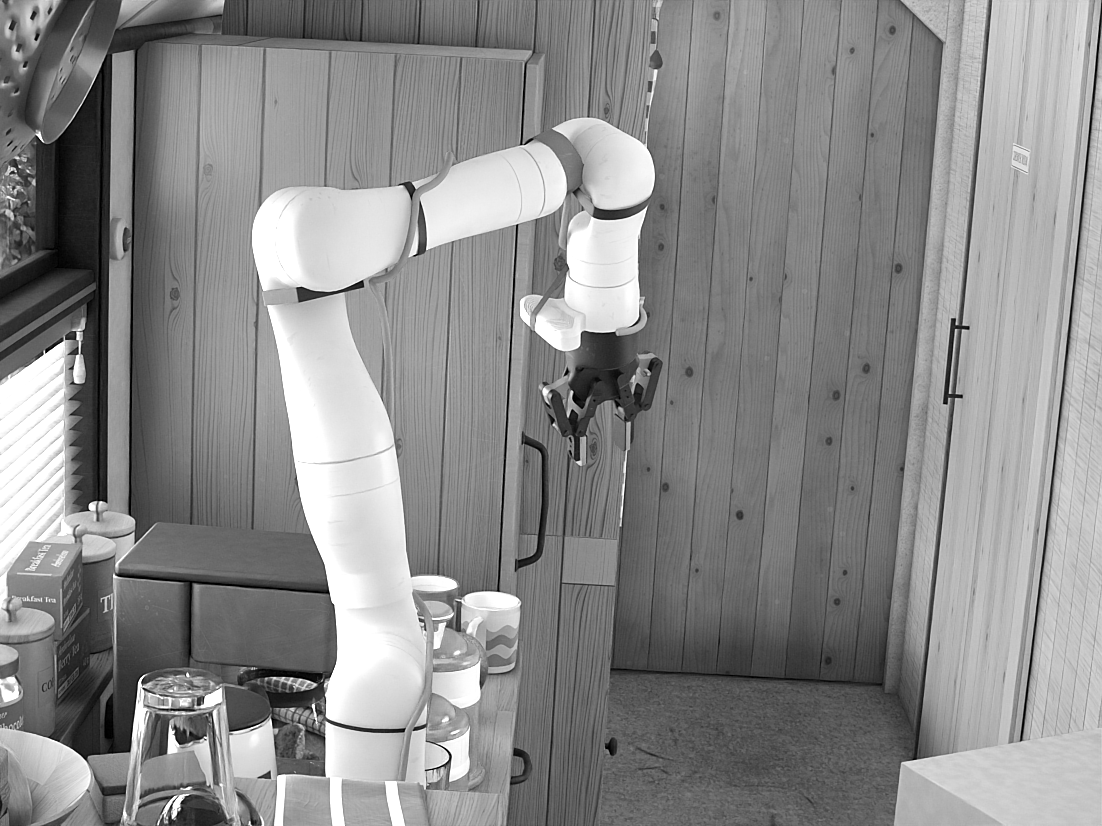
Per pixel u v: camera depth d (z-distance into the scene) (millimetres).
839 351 5220
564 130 1926
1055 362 3742
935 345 5124
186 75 2750
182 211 2792
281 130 2764
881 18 5030
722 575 5361
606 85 3125
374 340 2826
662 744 4931
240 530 2256
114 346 2740
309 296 1771
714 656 5412
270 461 2868
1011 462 4040
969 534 4415
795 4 5028
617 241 1947
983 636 4202
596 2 3097
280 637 2114
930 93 5069
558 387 2041
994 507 4178
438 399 2842
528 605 3314
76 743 2326
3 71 1098
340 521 1804
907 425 5259
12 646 2033
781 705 5239
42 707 2068
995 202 4335
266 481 2874
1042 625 3812
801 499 5310
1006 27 4305
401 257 1774
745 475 5299
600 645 3327
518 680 2733
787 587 5364
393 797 1604
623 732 4996
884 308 5193
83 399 2662
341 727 1831
